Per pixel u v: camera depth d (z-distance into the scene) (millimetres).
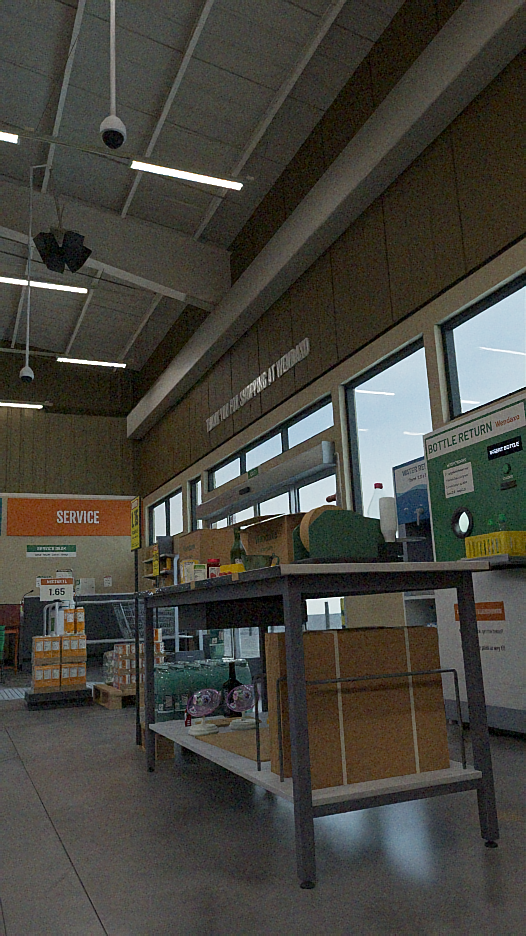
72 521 14014
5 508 13587
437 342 5724
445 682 4203
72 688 6078
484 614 3914
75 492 14244
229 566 2585
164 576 12653
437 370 5676
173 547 12473
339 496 2427
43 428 14251
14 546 13510
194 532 3399
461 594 2259
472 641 2221
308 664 2086
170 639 11332
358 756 2089
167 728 3252
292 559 2611
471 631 2227
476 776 2132
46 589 6476
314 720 2057
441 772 2153
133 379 15233
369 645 2180
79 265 8579
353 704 2118
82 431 14557
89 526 14127
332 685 2103
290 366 8141
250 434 9326
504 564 3761
